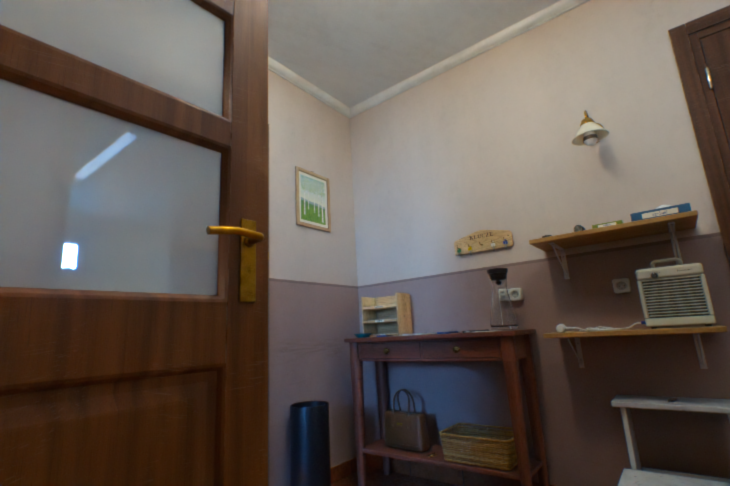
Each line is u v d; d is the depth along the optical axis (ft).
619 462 5.586
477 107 7.750
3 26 1.947
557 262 6.453
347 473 7.679
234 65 2.991
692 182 5.516
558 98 6.810
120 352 2.068
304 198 8.102
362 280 8.941
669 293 4.958
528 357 6.280
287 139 8.046
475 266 7.317
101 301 2.044
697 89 5.597
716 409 4.572
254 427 2.573
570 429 6.011
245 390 2.572
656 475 4.783
